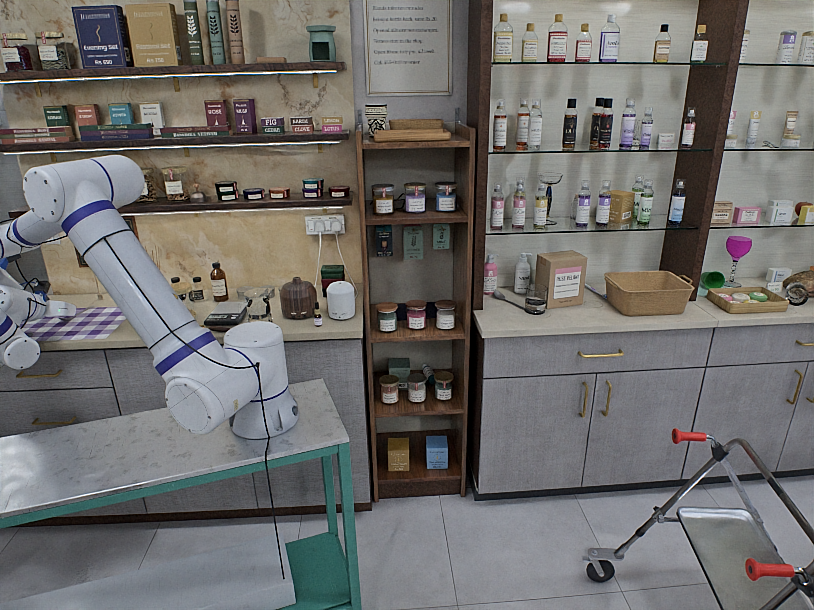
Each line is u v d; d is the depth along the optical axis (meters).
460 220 1.927
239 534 2.207
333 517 1.990
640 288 2.246
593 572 1.949
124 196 1.404
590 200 2.286
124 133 1.924
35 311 1.746
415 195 1.941
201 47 1.883
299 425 1.556
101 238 1.266
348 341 1.940
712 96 1.975
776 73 2.140
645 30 2.048
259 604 1.683
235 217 2.208
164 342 1.289
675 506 2.312
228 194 2.049
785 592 1.272
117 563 2.067
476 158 1.954
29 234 1.611
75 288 2.271
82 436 1.512
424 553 2.108
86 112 1.965
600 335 2.038
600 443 2.229
